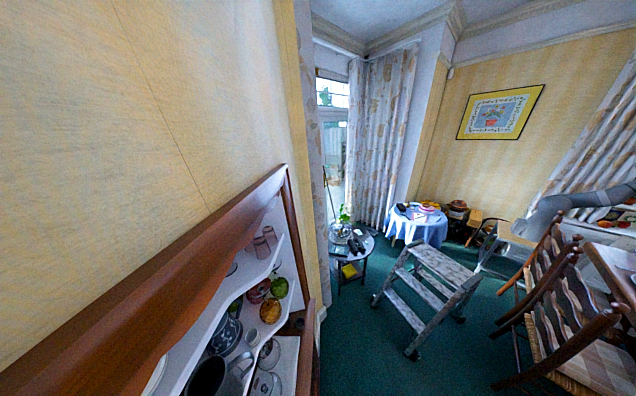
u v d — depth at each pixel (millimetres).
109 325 72
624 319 965
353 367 1084
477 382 955
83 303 76
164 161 122
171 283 108
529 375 737
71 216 74
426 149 2120
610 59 1047
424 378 1000
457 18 1320
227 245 177
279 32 455
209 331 253
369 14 1259
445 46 1441
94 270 81
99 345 68
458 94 1761
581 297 594
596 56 1085
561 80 1241
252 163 271
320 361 1129
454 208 2014
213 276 171
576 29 1105
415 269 1452
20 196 60
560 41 1171
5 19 56
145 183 108
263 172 317
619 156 1088
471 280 863
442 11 1224
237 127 228
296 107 574
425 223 1590
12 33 58
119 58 94
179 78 136
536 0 1145
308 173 721
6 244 57
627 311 456
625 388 580
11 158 58
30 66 63
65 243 72
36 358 57
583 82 1167
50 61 68
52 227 68
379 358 1116
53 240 68
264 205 289
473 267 1746
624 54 1000
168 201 124
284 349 592
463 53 1611
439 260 1033
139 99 105
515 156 1603
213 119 178
